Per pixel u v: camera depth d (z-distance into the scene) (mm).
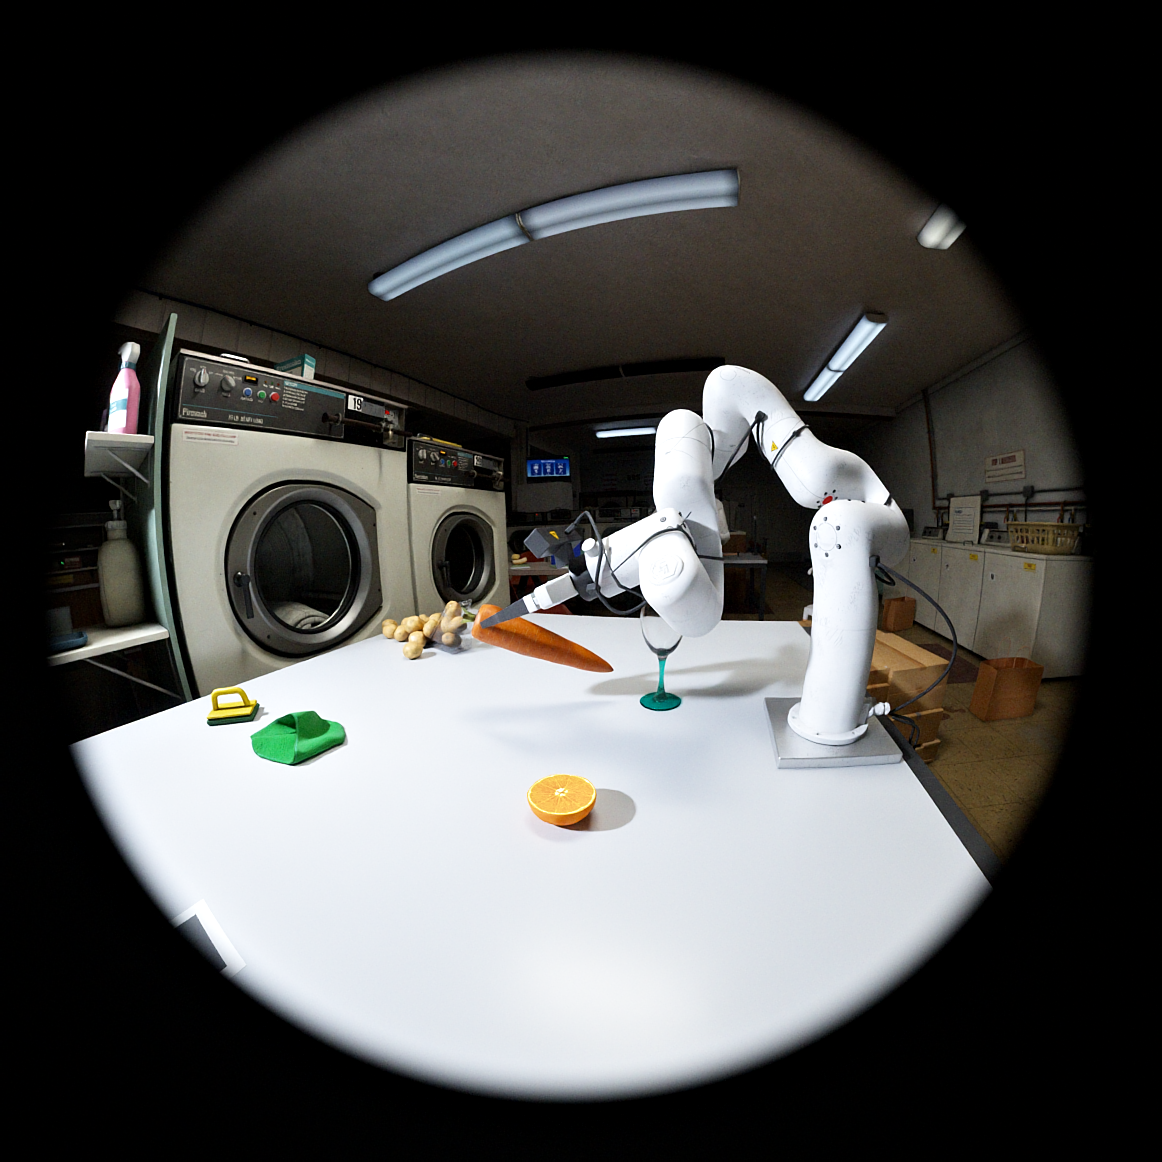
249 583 793
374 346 2881
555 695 657
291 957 138
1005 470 2008
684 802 351
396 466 1359
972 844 171
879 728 379
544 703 626
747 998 126
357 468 1170
